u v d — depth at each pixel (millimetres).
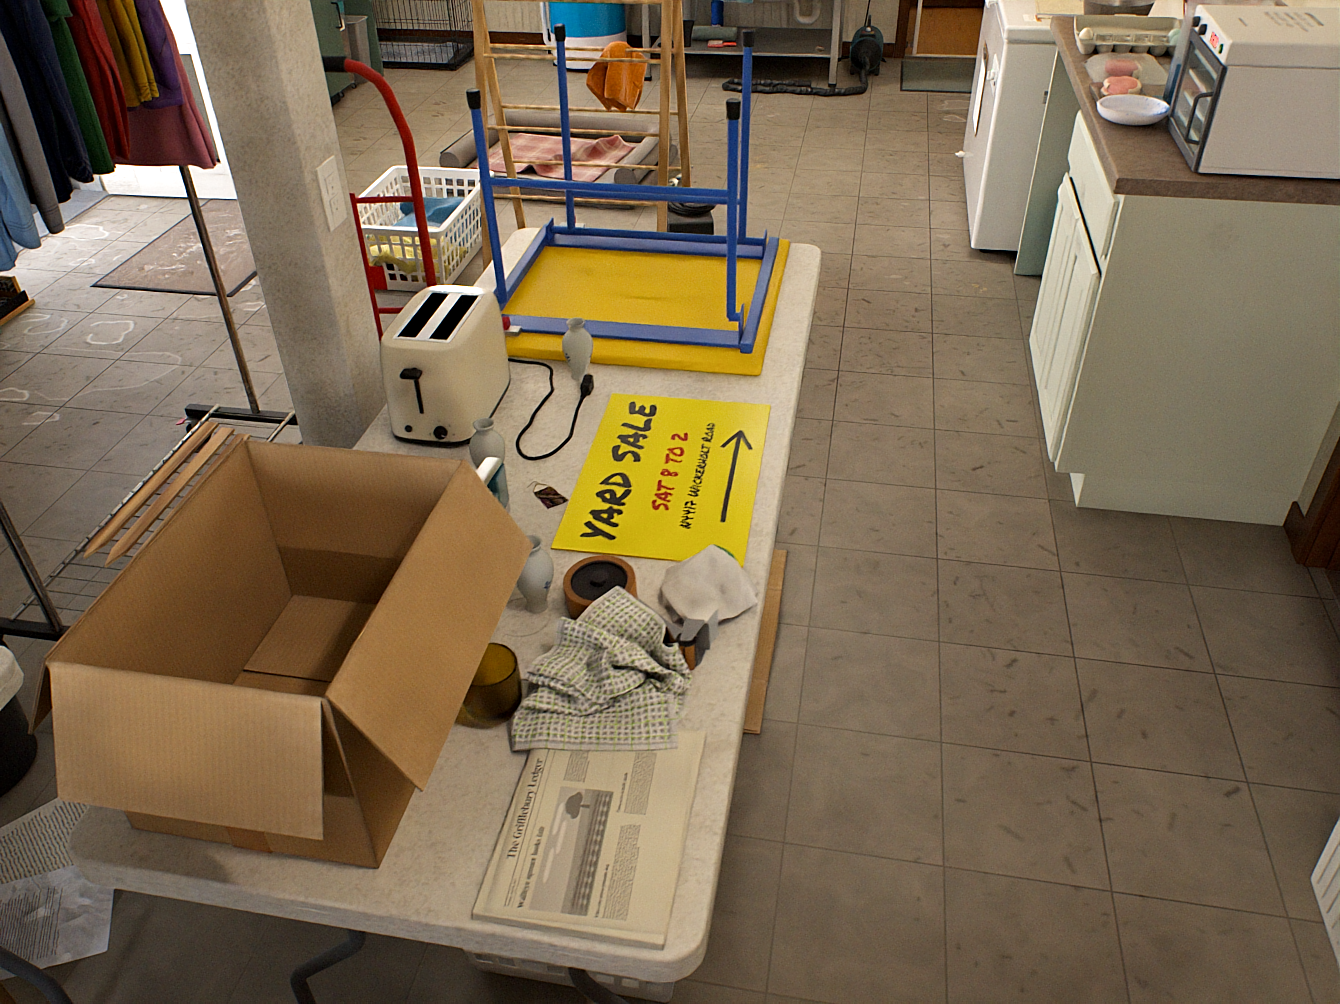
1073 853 2048
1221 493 2800
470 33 6543
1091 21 3282
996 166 3959
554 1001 1836
